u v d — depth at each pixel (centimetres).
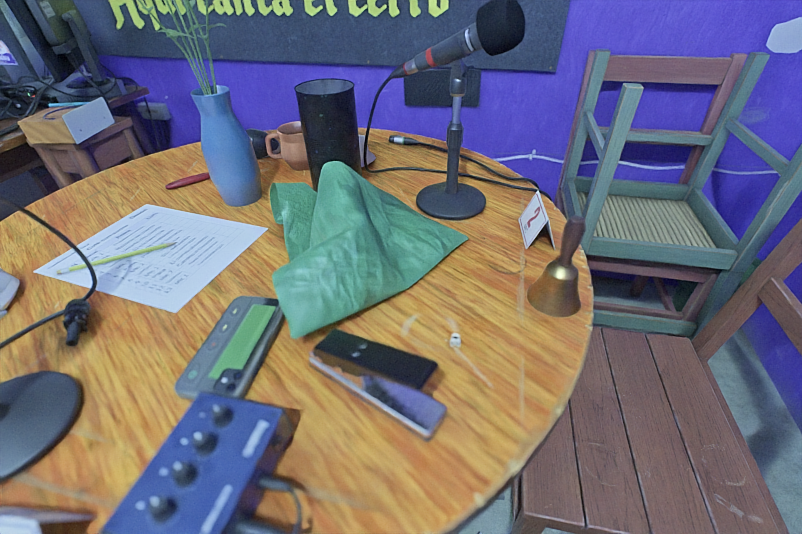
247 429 35.4
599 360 82.3
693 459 66.2
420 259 58.6
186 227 69.8
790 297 65.4
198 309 53.8
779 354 127.4
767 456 110.3
